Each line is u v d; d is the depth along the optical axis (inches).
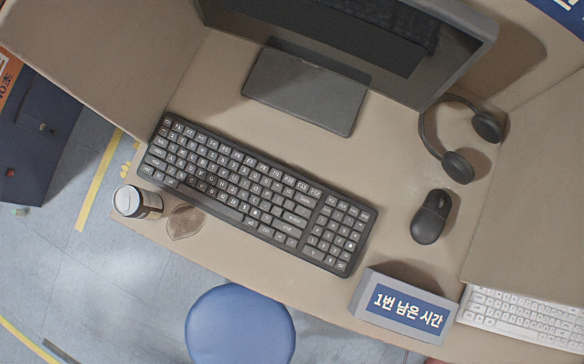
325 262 26.28
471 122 27.87
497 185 26.34
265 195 26.80
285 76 28.42
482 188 27.82
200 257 27.04
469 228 27.38
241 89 28.84
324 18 18.78
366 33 18.48
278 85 28.31
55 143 54.34
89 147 57.52
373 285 24.12
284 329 37.28
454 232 27.34
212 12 22.99
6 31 10.41
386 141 28.30
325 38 20.80
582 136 16.70
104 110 20.16
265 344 36.91
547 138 20.83
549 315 25.60
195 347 36.85
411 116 28.60
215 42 29.43
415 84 21.29
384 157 28.13
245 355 36.68
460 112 28.70
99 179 56.75
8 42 10.79
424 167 28.04
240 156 27.10
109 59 18.41
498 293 25.73
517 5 17.17
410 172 27.98
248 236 27.28
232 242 27.21
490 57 23.21
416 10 14.86
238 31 24.41
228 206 26.91
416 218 26.42
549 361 25.56
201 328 37.13
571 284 13.68
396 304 23.91
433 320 23.72
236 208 26.99
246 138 28.29
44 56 13.30
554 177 18.66
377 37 18.38
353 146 28.24
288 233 26.54
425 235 26.02
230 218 26.93
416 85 21.35
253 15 21.42
